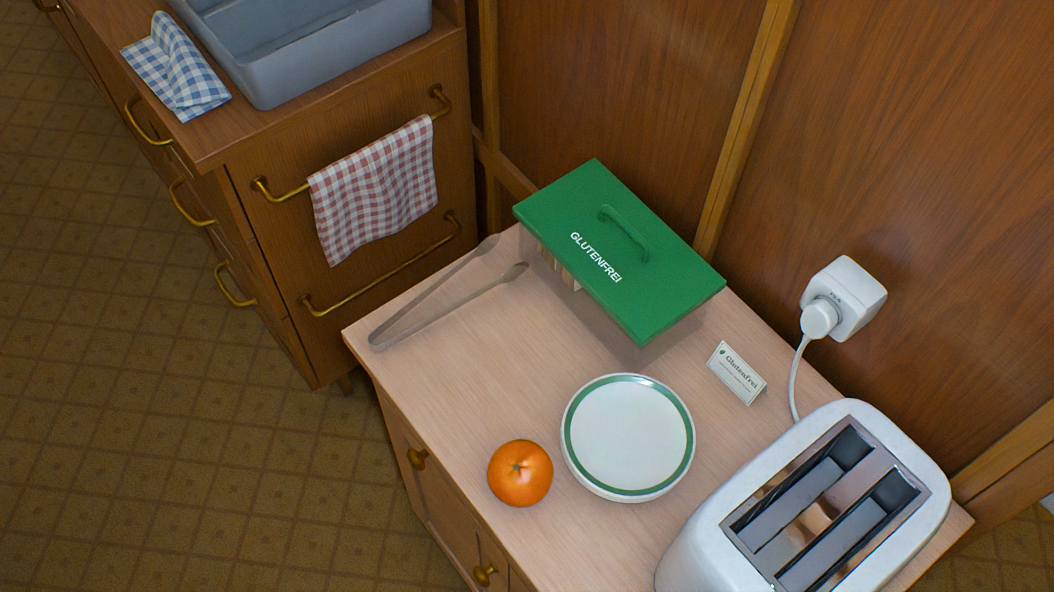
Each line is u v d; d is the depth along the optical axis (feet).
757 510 2.836
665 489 3.166
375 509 6.057
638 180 4.048
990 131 2.387
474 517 3.789
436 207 5.494
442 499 4.384
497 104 4.820
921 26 2.387
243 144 4.070
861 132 2.771
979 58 2.296
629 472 3.236
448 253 5.989
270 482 6.146
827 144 2.923
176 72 4.144
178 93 4.096
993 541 6.025
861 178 2.879
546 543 3.163
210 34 3.955
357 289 5.575
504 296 3.724
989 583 5.871
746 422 3.434
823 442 2.721
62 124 7.899
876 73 2.598
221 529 5.961
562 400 3.469
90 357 6.644
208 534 5.941
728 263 3.804
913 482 2.657
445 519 4.711
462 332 3.626
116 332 6.764
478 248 3.770
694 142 3.530
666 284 3.366
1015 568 5.928
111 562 5.828
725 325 3.669
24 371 6.570
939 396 3.144
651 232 3.498
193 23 4.179
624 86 3.725
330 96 4.212
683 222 3.925
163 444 6.281
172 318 6.841
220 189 4.223
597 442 3.298
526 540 3.167
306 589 5.760
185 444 6.285
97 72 6.692
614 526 3.202
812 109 2.892
